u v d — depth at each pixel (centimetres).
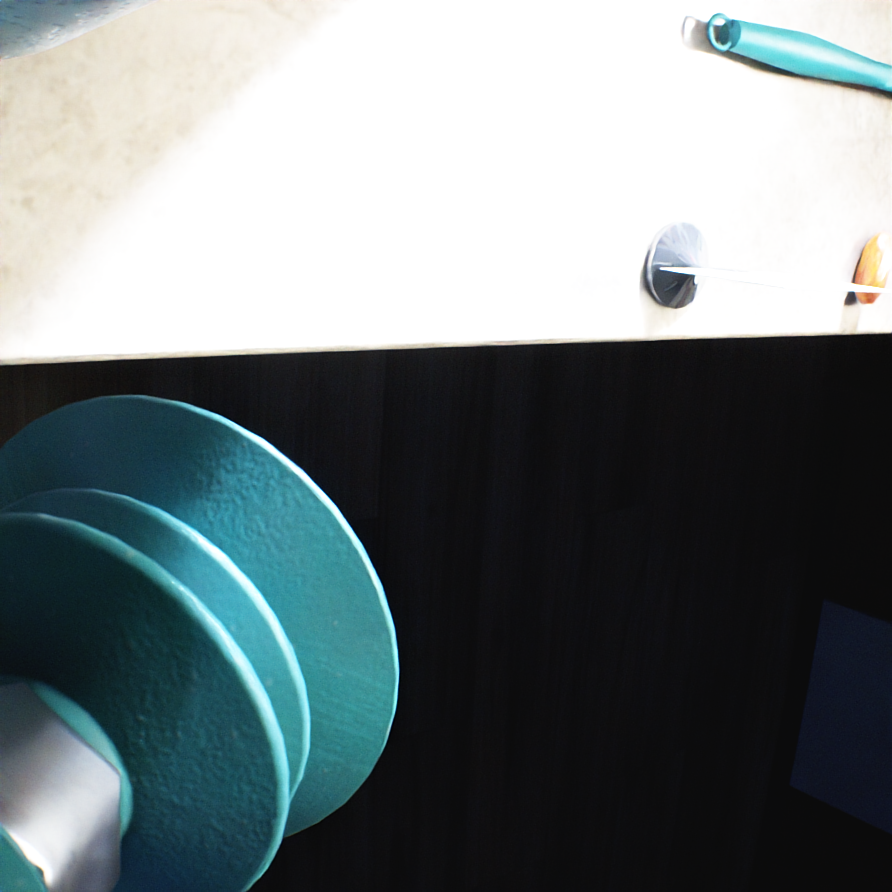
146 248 29.7
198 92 29.8
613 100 41.9
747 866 236.2
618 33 41.4
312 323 34.3
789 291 52.7
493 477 157.3
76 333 28.5
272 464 5.9
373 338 36.1
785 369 205.4
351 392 137.2
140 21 28.0
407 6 34.4
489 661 163.5
